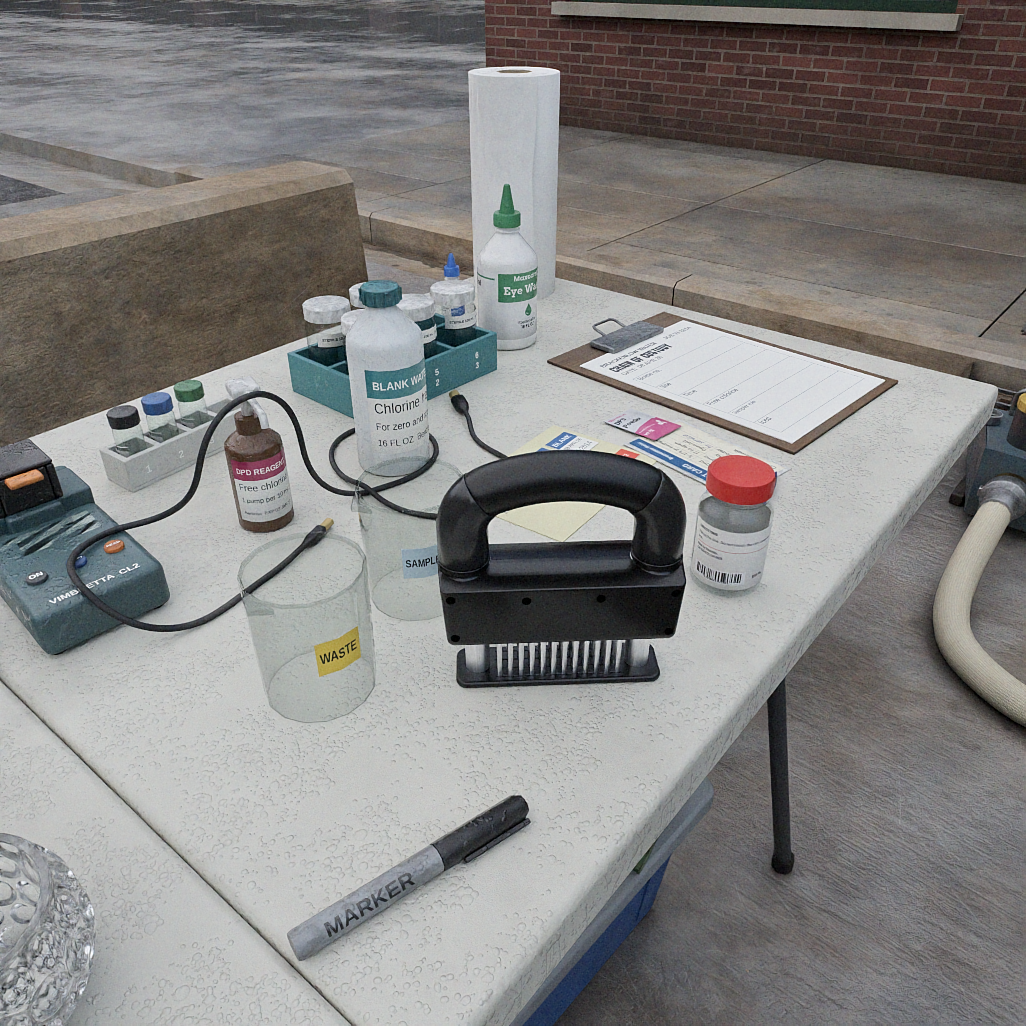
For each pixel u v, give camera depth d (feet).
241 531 2.357
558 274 12.613
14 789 1.627
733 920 3.988
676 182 17.032
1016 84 16.255
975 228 14.108
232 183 4.957
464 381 3.159
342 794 1.615
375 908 1.388
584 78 21.865
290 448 2.755
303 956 1.326
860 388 3.088
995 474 6.460
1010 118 16.536
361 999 1.297
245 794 1.616
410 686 1.854
